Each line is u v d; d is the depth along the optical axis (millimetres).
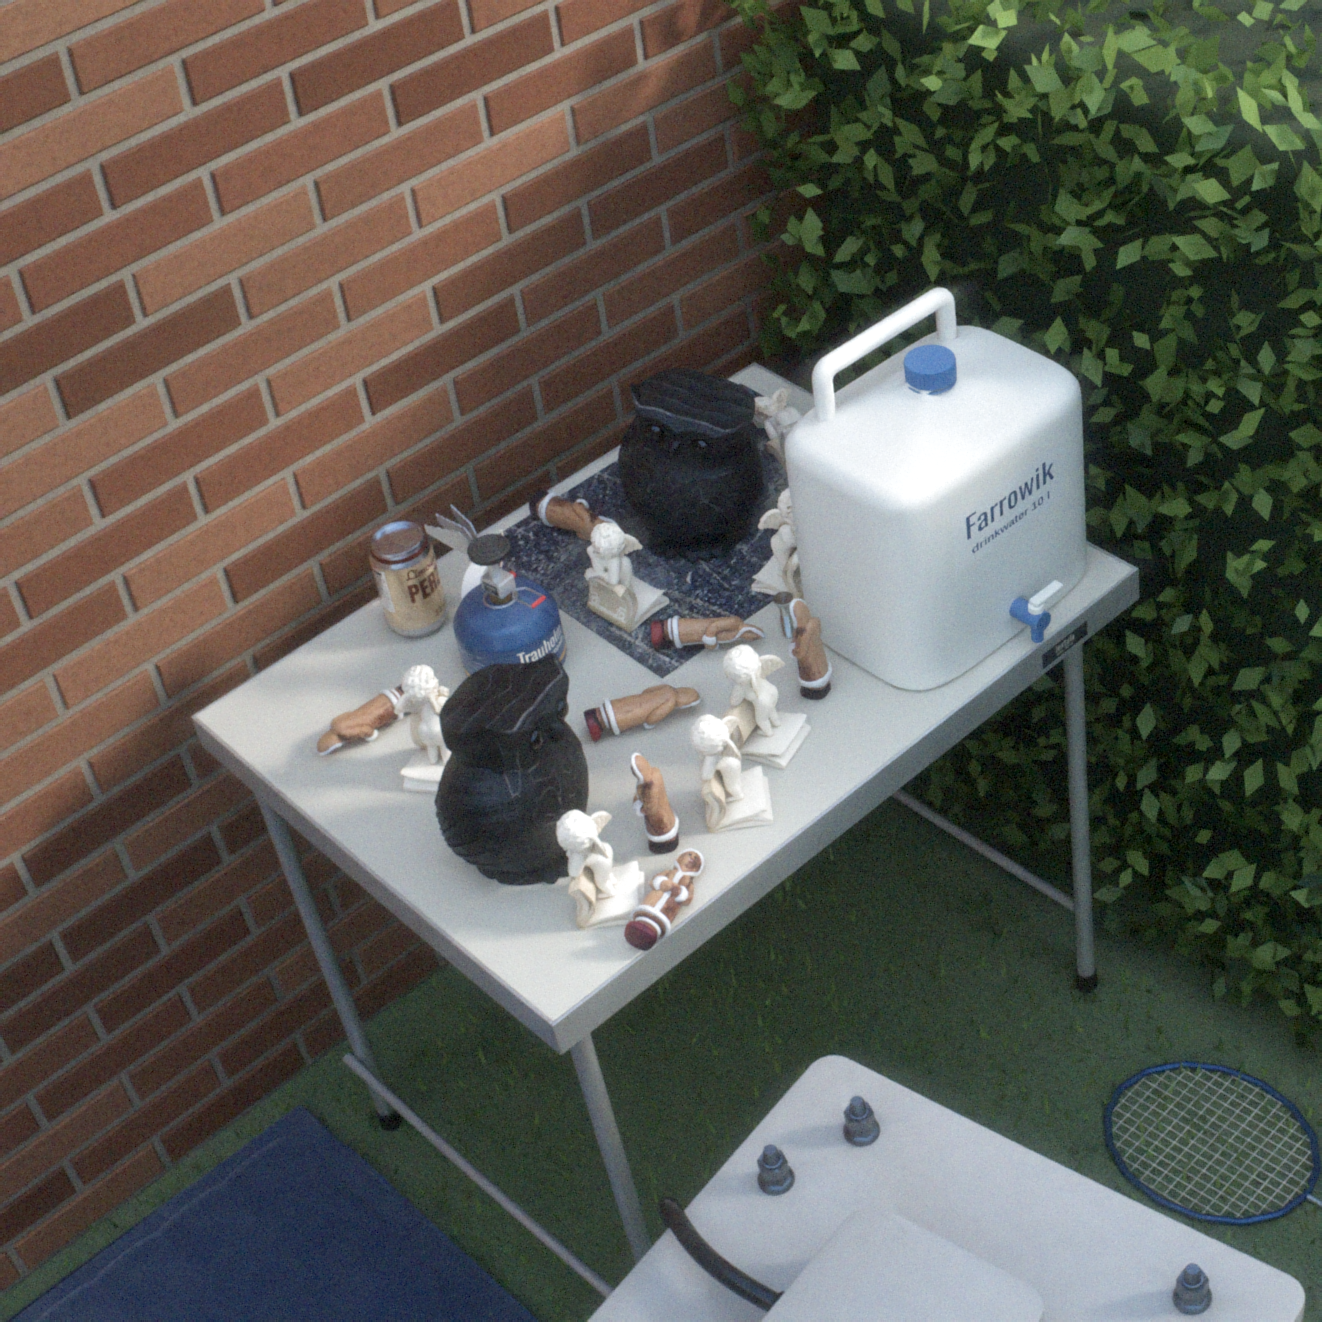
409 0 2261
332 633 2341
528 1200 2597
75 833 2314
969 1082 2734
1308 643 2523
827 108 2611
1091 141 2350
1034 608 2294
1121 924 3031
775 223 2838
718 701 2268
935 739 2250
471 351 2520
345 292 2344
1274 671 2549
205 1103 2620
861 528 2170
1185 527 2457
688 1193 2613
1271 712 2554
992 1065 2772
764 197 2811
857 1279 1521
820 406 2199
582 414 2700
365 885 2108
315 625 2487
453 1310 2444
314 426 2379
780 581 2387
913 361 2206
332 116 2241
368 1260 2489
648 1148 2663
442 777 2017
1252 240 2192
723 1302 1567
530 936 2022
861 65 2532
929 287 2559
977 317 2542
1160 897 3029
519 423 2624
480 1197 2598
